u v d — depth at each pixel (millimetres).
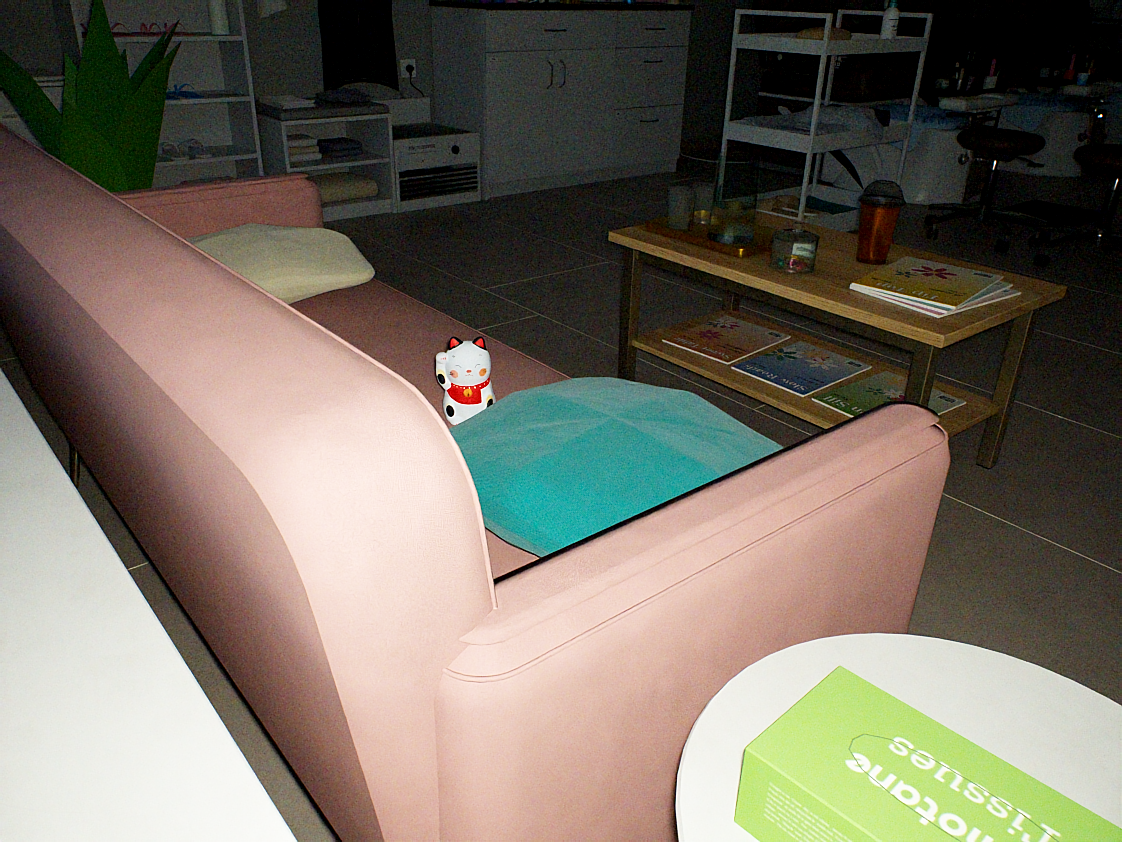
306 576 521
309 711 690
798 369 2139
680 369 2548
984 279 1841
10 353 2540
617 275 3357
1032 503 1922
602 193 4663
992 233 4081
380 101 4365
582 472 917
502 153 4394
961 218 4338
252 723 1306
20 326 1414
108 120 1994
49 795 501
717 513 733
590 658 630
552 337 2754
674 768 767
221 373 601
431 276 3291
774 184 4983
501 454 956
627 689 672
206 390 590
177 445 682
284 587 574
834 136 3250
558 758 645
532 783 636
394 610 543
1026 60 5674
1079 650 1494
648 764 735
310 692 653
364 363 604
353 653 547
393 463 529
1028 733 656
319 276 1601
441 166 4612
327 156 4051
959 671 715
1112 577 1684
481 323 2852
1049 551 1758
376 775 612
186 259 800
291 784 1209
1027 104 5439
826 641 744
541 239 3801
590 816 705
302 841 1130
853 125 3409
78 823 485
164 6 3632
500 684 587
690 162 5543
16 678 583
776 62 4936
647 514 732
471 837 640
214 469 602
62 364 1129
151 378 655
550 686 609
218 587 815
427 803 635
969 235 4037
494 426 1022
